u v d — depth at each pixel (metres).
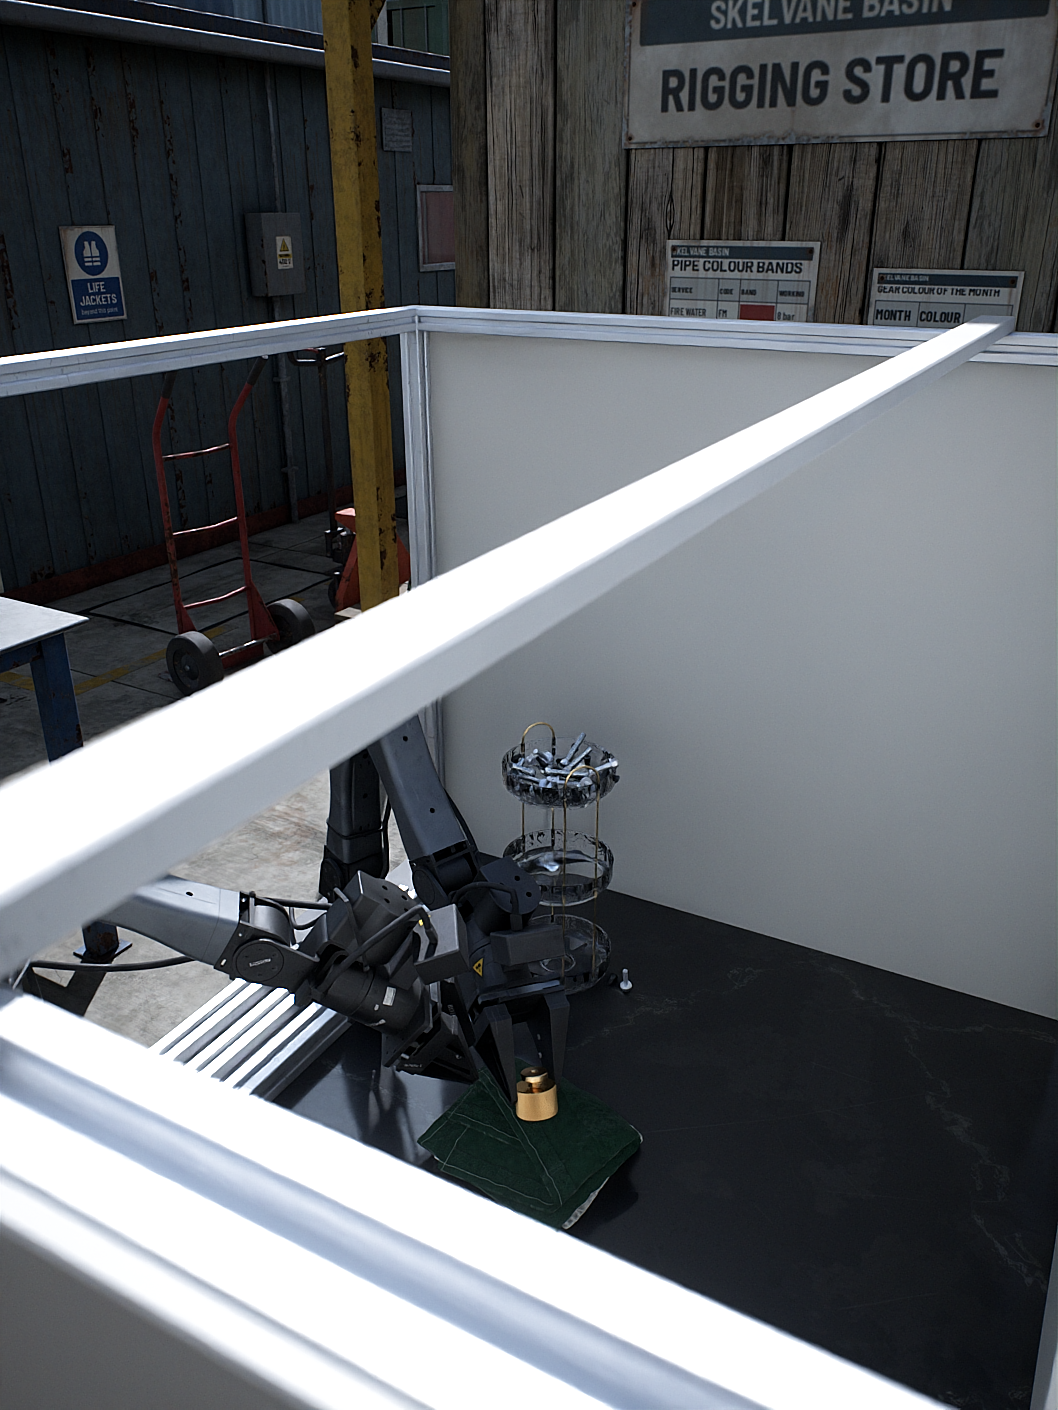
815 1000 1.522
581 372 1.482
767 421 0.631
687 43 2.429
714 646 1.531
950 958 1.527
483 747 1.791
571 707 1.681
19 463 5.008
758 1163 1.263
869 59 2.267
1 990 0.200
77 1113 0.182
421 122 6.897
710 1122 1.320
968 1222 1.189
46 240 4.901
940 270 2.336
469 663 0.327
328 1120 1.325
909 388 0.798
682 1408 0.137
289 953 1.040
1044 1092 1.363
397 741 1.325
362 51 3.239
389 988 1.095
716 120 2.454
